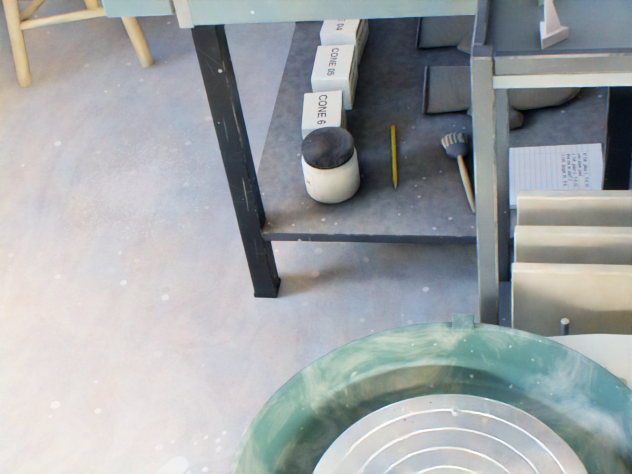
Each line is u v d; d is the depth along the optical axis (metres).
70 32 2.949
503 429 1.323
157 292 2.328
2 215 2.568
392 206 2.104
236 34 2.802
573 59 1.164
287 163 2.231
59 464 2.112
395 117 2.249
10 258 2.477
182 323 2.263
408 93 2.285
